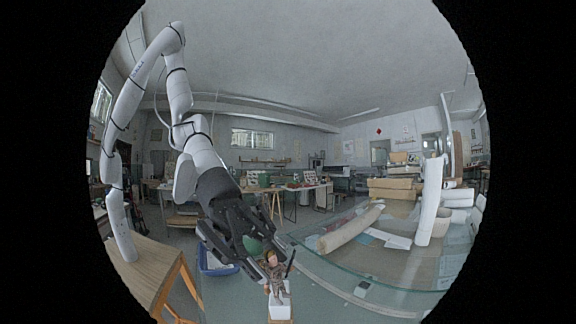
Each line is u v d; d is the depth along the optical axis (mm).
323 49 1752
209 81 2393
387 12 616
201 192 165
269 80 2727
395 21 683
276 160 5147
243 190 2185
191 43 1190
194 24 863
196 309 346
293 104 4015
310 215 3175
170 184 1612
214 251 119
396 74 1842
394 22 712
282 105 4044
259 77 2584
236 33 1326
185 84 229
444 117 1644
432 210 241
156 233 1136
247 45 1627
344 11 914
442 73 867
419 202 679
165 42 137
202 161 189
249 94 3282
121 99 84
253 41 1561
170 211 2253
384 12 646
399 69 1653
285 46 1733
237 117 4653
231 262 117
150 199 2211
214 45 1439
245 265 120
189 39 1089
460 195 240
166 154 2979
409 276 170
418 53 962
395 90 2431
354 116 4560
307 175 3584
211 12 799
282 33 1450
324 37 1480
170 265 189
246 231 174
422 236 251
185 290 496
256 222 184
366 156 5106
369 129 4969
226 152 4378
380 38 1155
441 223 203
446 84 1019
